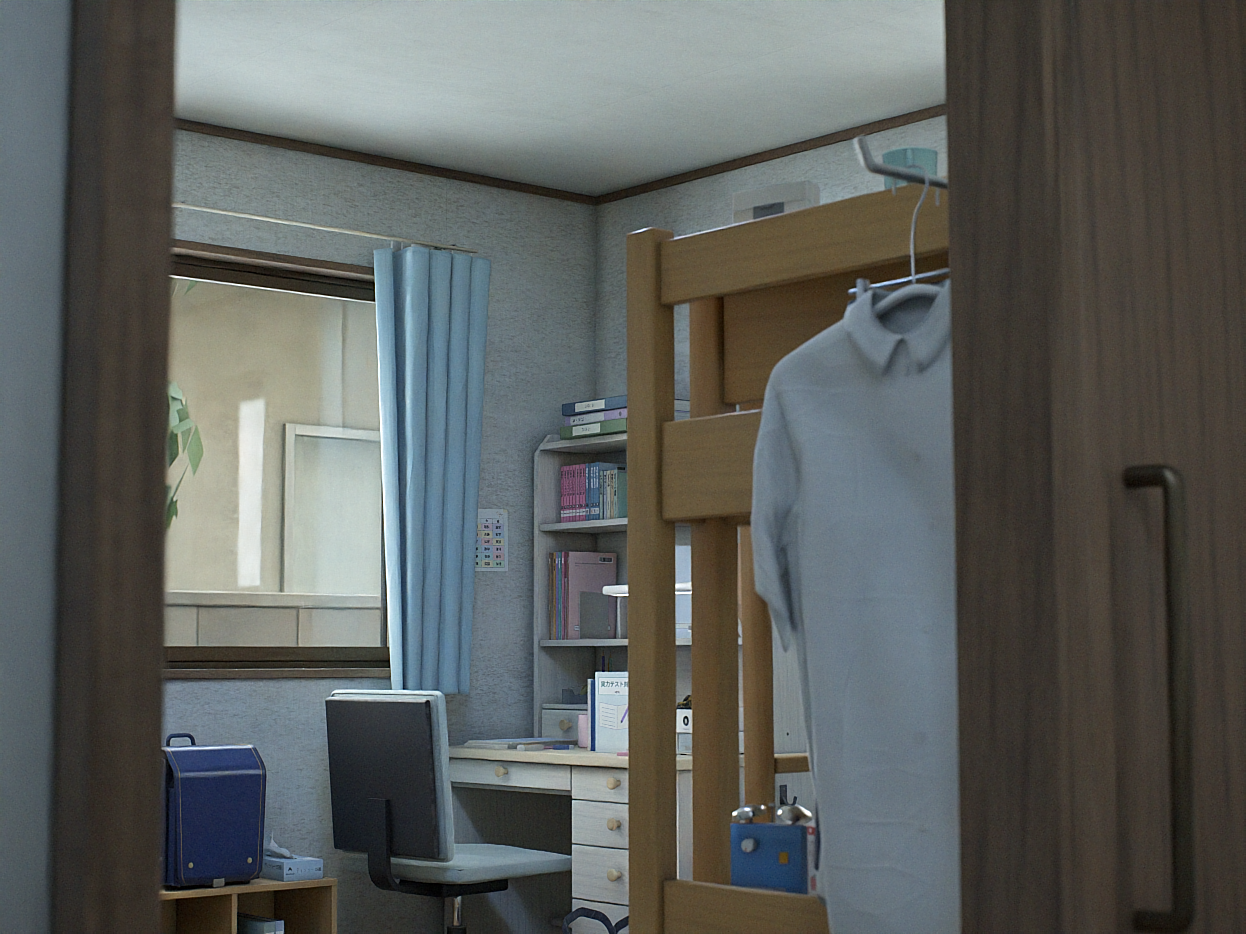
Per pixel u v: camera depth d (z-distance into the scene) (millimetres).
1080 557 1526
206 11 4422
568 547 6021
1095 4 1579
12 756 1000
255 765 5005
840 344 2221
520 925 5796
